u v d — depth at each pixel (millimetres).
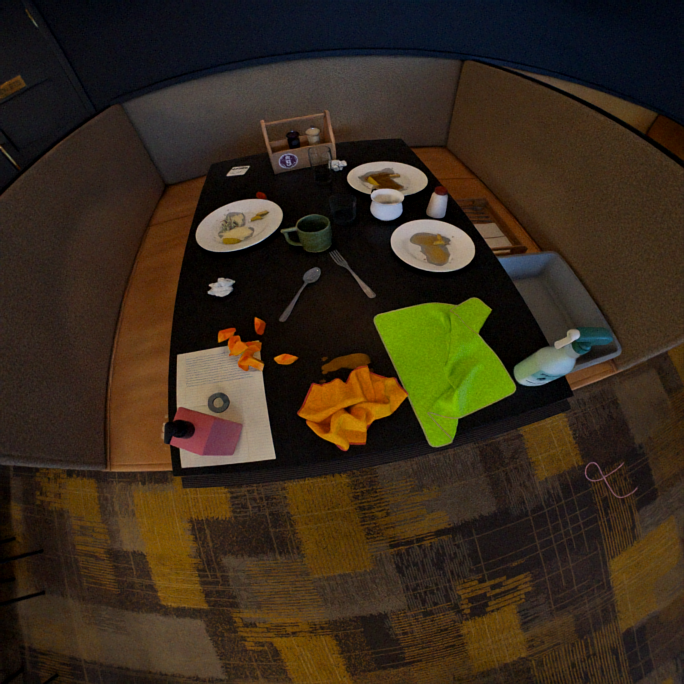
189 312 675
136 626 590
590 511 978
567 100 703
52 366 590
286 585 840
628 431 1172
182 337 639
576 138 757
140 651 510
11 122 668
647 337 738
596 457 1119
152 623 621
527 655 581
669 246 585
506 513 1016
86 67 650
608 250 825
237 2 645
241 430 534
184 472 480
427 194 928
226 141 1357
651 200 592
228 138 1342
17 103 606
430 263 744
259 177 994
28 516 783
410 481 1108
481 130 1266
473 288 720
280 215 826
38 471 947
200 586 789
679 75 985
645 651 460
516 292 717
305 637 690
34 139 837
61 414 576
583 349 418
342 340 642
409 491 1085
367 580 870
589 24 798
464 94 1240
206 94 1041
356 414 536
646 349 748
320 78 1127
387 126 1506
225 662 559
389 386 582
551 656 557
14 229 462
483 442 1190
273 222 817
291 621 736
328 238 747
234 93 1088
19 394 443
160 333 975
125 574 749
